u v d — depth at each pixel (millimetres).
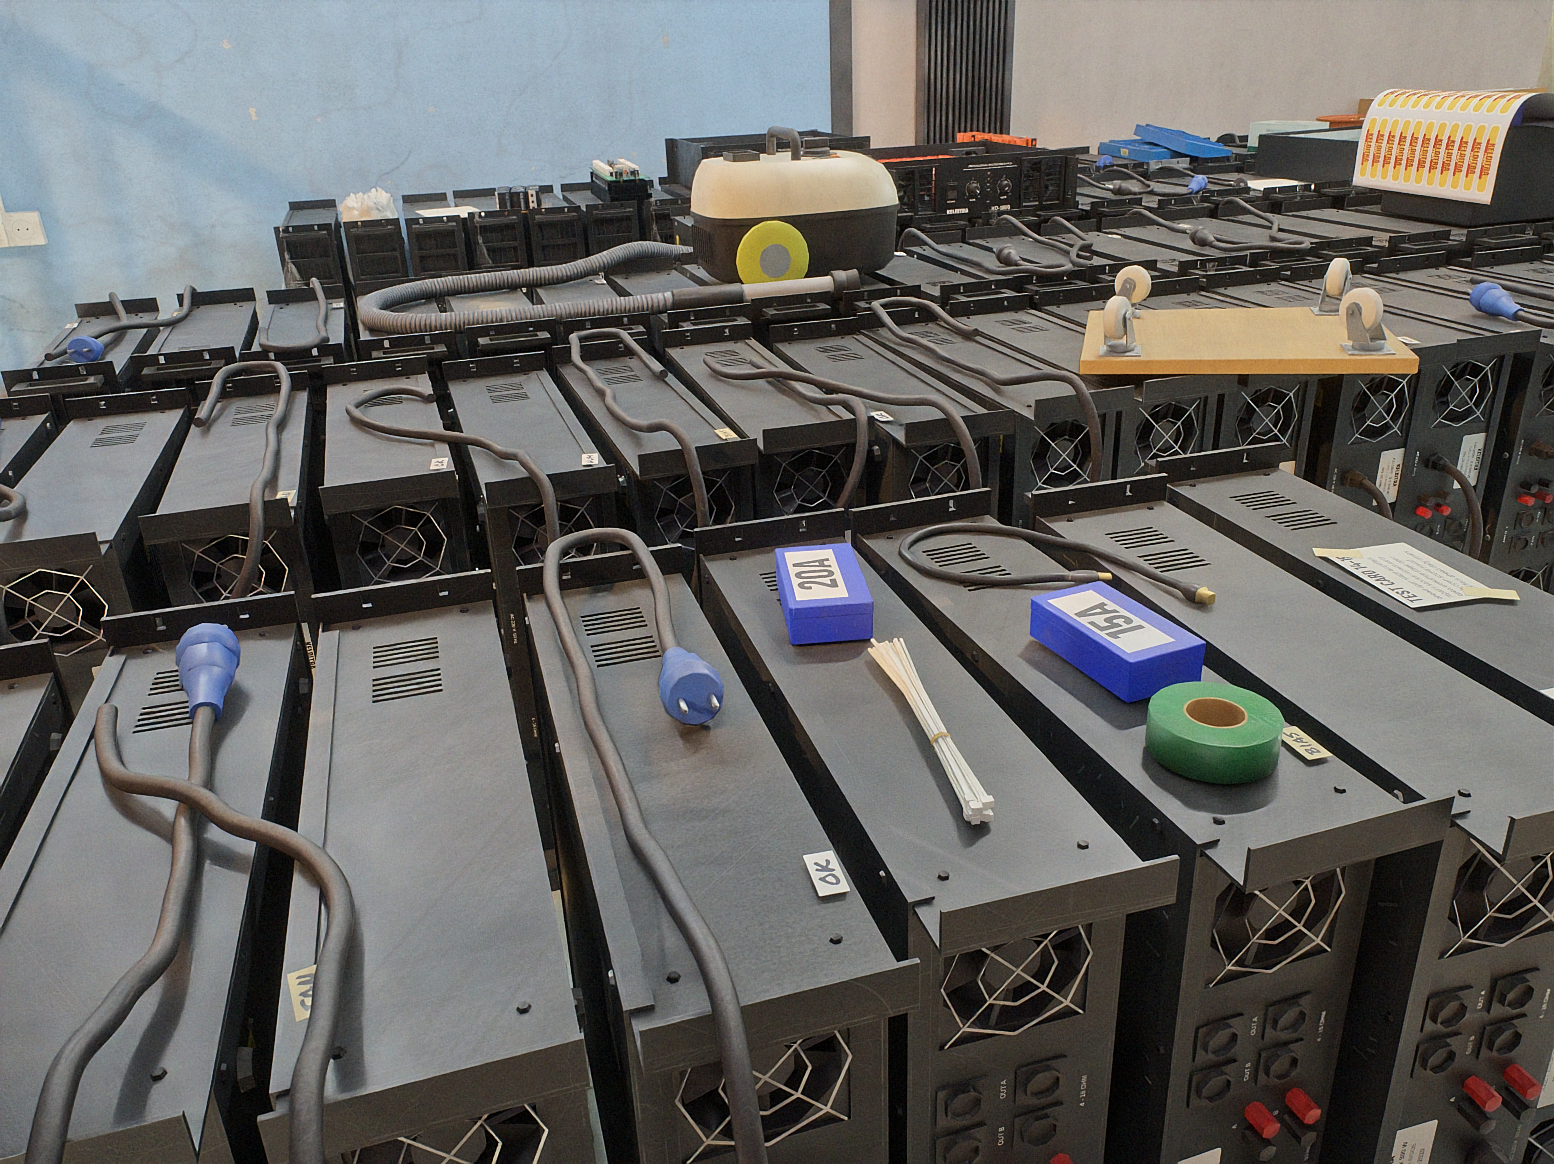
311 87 3526
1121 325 1482
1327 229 2563
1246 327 1631
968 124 4079
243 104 3490
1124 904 623
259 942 677
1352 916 742
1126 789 727
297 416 1522
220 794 753
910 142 4127
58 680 917
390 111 3610
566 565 1007
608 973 604
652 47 3764
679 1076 604
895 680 833
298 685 940
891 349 1767
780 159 2128
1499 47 4696
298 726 912
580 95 3753
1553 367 1700
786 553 981
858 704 824
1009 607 954
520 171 3782
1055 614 864
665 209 3275
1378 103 2669
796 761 827
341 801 741
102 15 3315
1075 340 1755
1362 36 4499
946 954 601
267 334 1931
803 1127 642
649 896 647
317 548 1379
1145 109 4345
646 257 2402
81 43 3324
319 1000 538
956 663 873
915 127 4097
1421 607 928
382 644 935
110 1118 527
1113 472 1544
